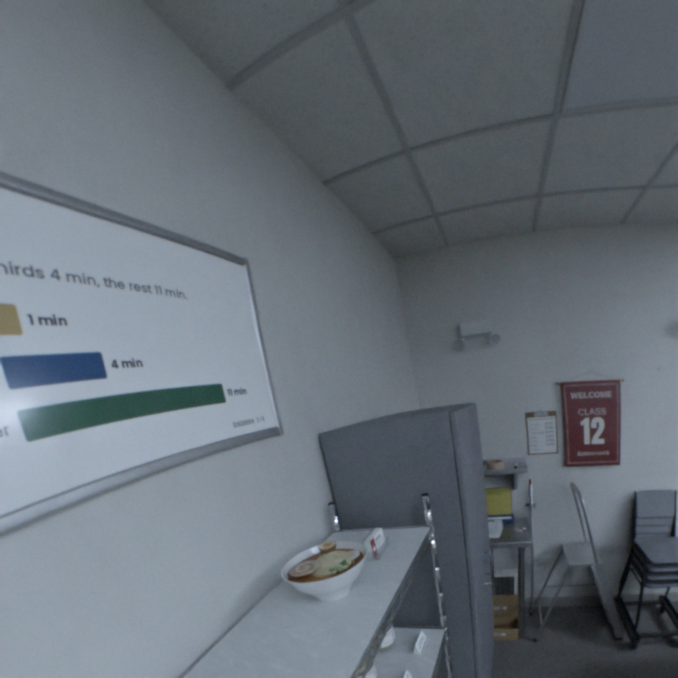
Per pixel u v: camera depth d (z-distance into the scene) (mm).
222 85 442
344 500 1128
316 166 869
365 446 1021
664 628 2207
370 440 1008
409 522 1099
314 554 779
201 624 602
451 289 1933
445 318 2040
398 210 1299
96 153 273
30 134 189
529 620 2711
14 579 280
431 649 1074
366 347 1451
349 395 1286
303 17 336
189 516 587
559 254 1634
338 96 570
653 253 1441
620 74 478
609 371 1895
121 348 409
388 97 599
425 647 1089
